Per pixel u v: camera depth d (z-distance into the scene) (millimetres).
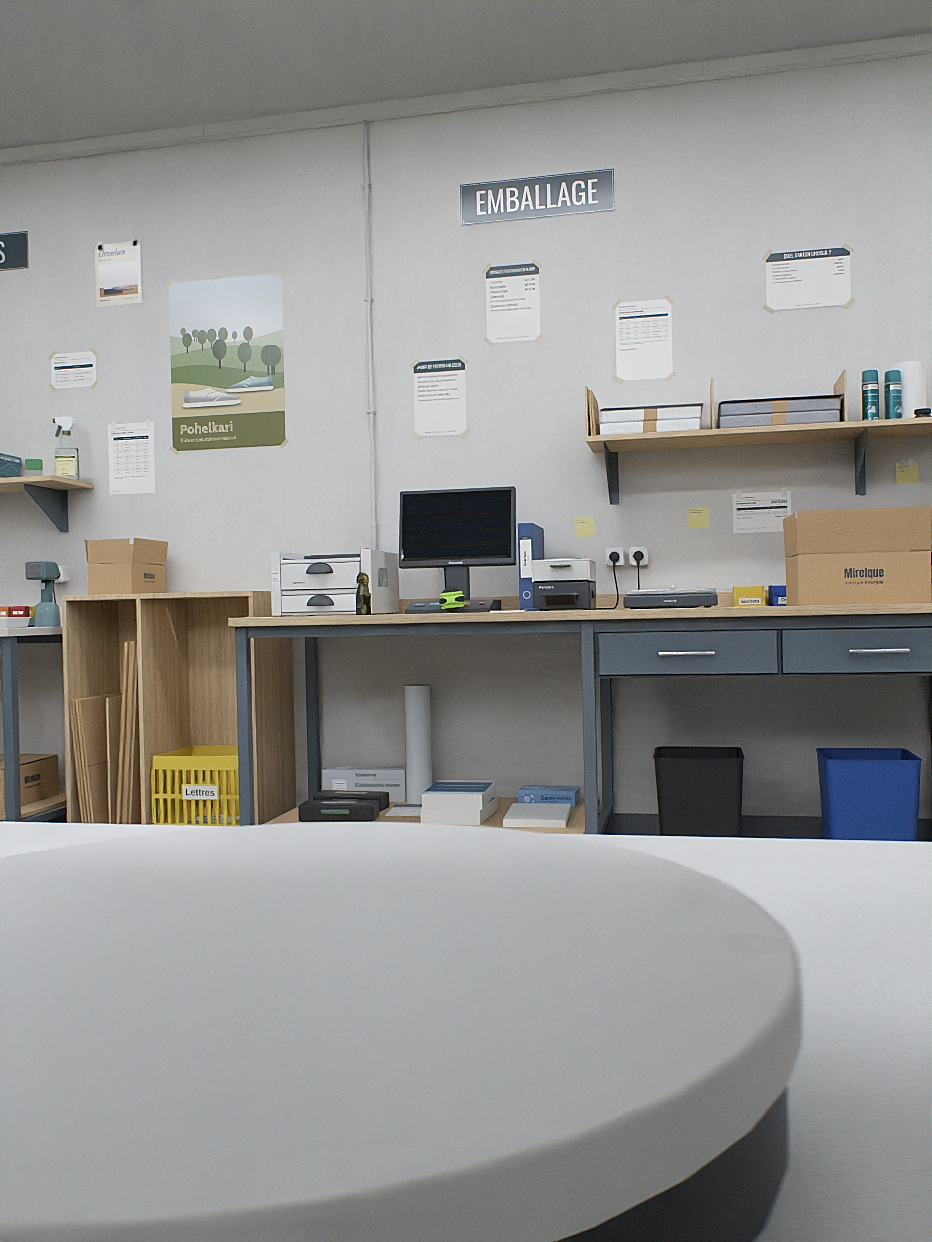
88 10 4478
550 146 4082
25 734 4577
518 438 4121
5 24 4559
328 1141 148
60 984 214
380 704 4247
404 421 4214
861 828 3413
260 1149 146
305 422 4299
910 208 3818
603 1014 192
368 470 4247
